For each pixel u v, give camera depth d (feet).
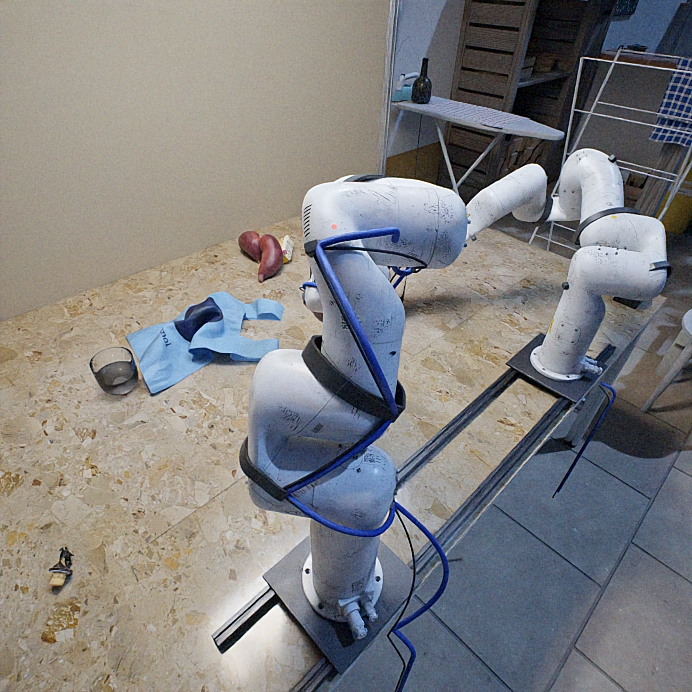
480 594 4.610
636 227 3.069
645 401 6.766
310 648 2.161
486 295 4.541
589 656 4.218
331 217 1.384
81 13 3.391
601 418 3.587
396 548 2.545
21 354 3.690
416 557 2.442
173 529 2.594
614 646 4.286
